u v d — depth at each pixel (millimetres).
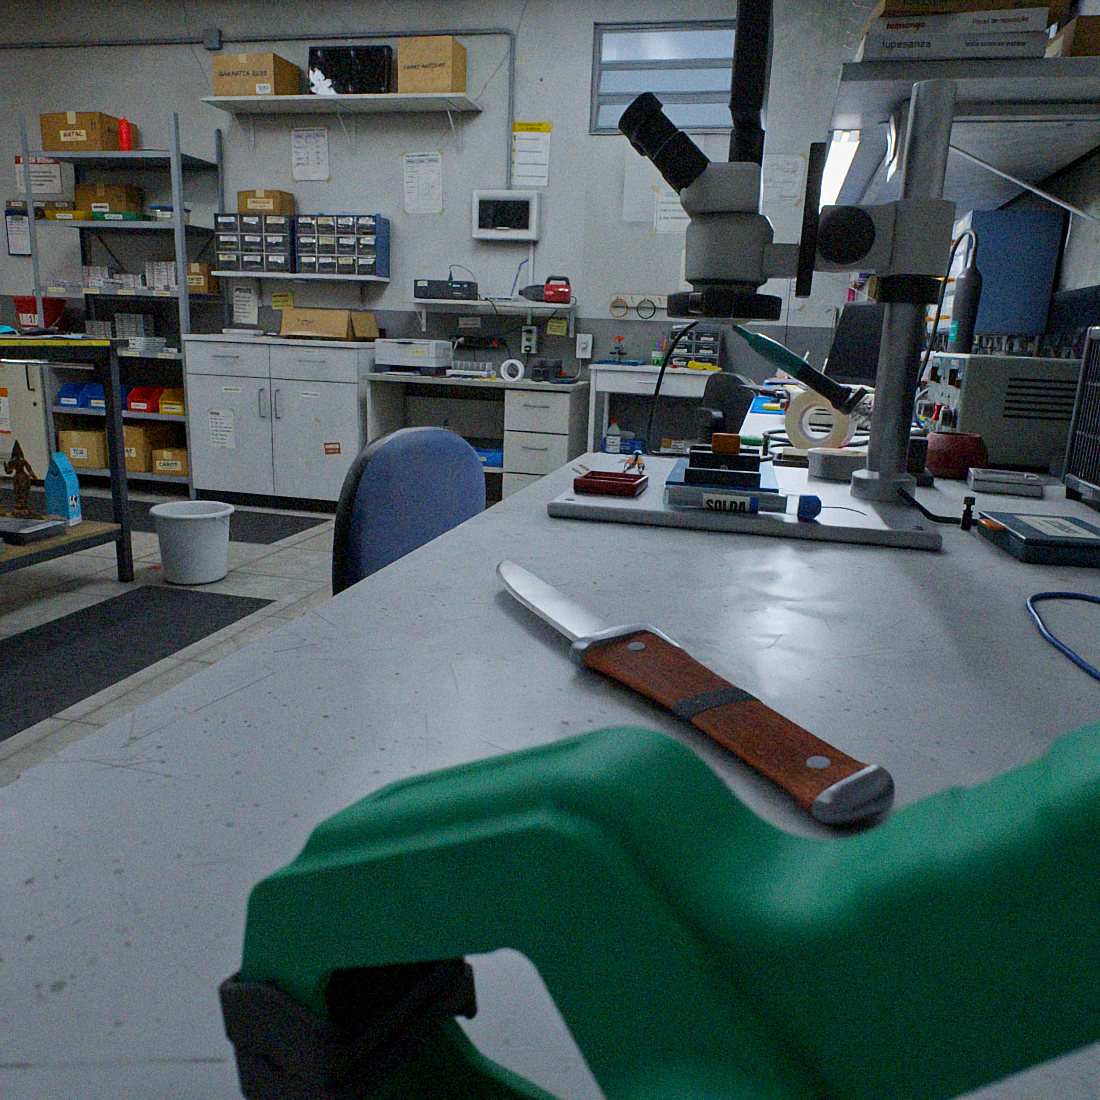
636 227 4446
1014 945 75
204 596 3230
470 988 143
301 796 258
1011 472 912
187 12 4724
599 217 4476
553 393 4234
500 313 4699
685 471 711
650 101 686
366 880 112
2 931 196
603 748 105
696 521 642
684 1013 90
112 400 3206
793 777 265
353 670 354
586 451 4727
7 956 189
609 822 94
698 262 718
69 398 4981
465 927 104
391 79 4559
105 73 4905
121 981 183
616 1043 95
